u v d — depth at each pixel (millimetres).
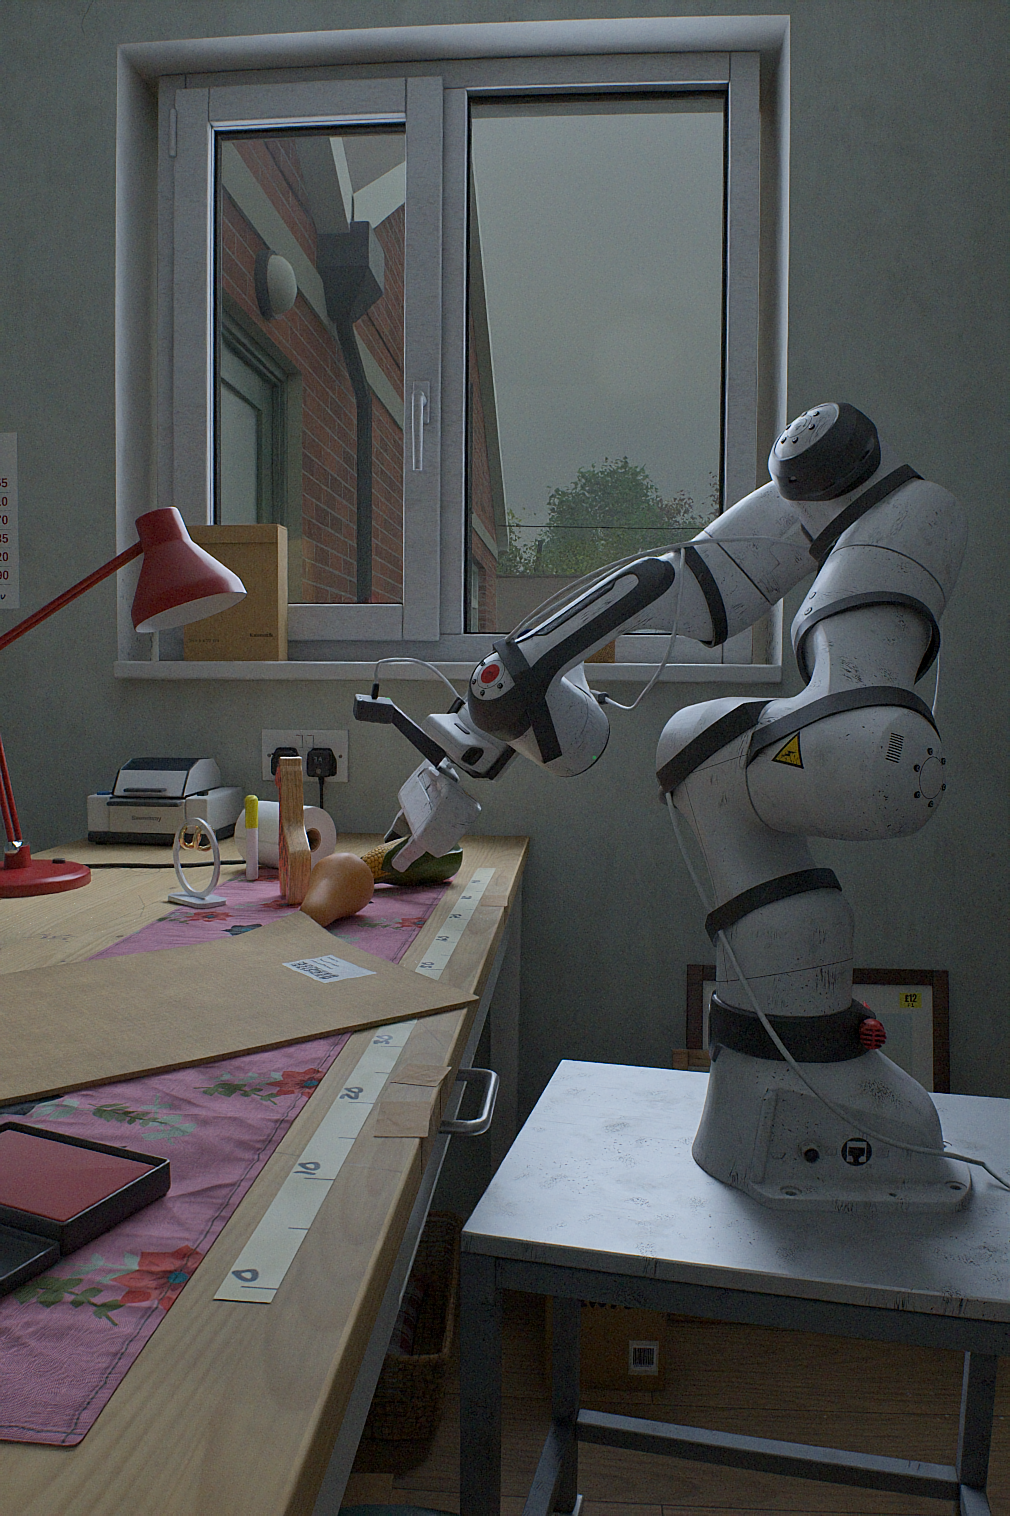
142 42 1717
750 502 1104
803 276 1663
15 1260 444
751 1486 1299
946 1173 843
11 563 1799
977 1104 1009
